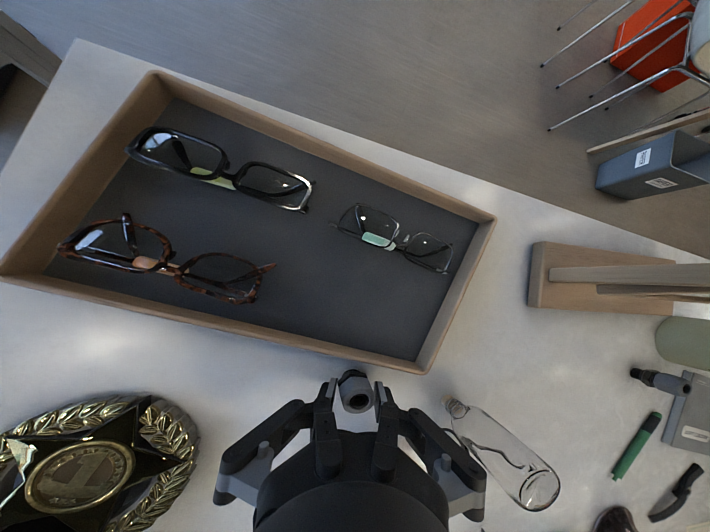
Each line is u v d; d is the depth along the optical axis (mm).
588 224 285
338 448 102
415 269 219
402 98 1045
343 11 989
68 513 141
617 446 288
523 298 258
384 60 1029
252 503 89
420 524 63
